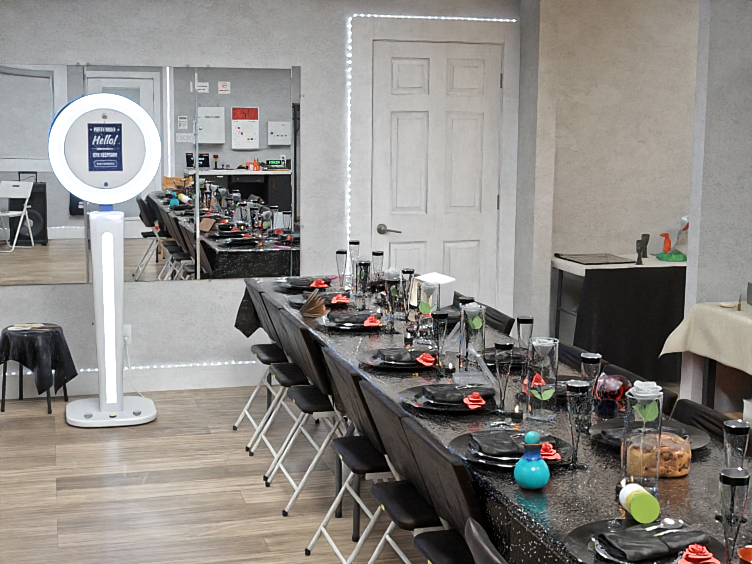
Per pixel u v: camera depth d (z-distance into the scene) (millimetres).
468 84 6980
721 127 5359
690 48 7353
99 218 5904
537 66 6779
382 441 3737
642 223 7443
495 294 7238
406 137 6921
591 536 2437
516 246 7175
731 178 5414
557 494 2746
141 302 6625
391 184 6949
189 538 4432
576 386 2903
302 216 6813
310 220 6830
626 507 2527
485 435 3076
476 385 3643
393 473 3891
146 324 6652
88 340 6573
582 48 7147
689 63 7366
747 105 5380
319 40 6685
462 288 7167
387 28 6768
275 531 4518
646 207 7434
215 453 5523
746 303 5401
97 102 5788
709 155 5363
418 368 4063
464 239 7120
